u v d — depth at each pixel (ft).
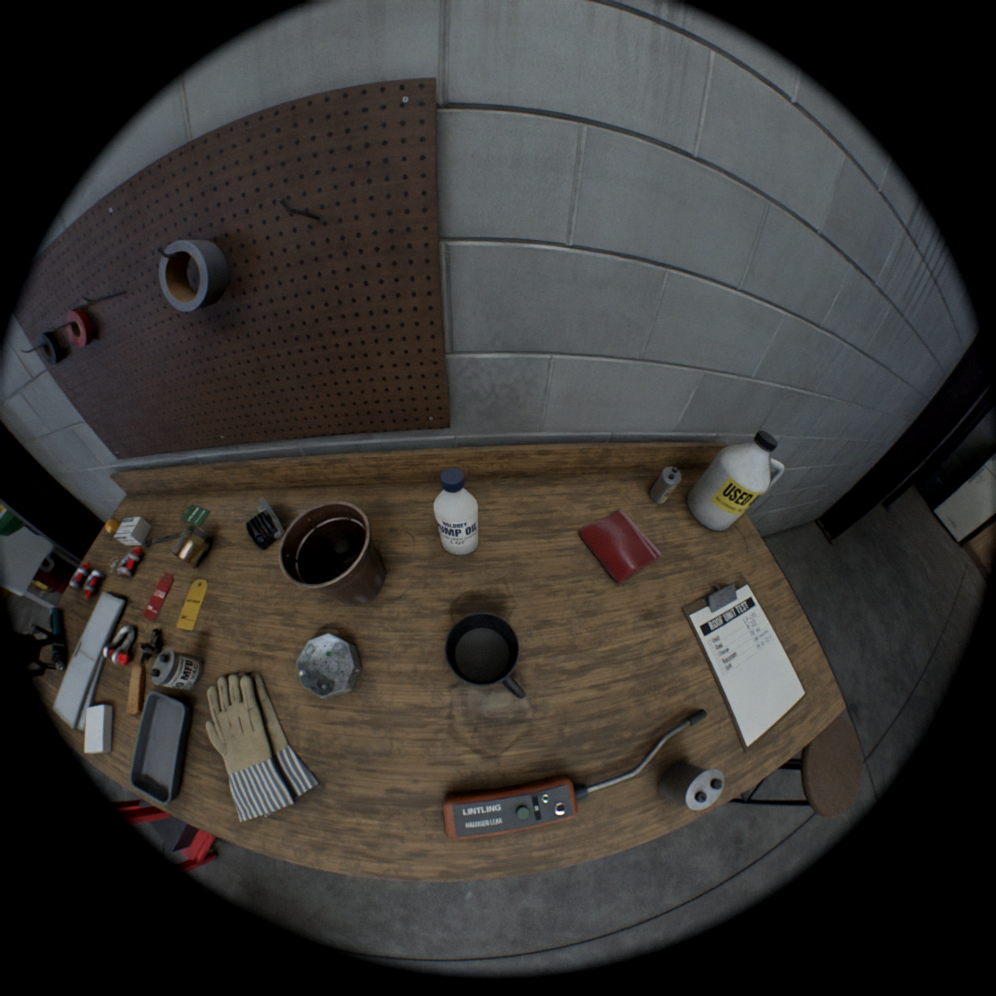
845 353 1.600
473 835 0.664
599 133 0.756
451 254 1.195
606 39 0.391
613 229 1.121
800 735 0.800
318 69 0.411
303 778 0.782
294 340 1.315
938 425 2.035
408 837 0.677
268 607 1.422
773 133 0.545
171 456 1.806
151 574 1.363
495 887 1.404
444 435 2.109
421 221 0.999
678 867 1.308
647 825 0.685
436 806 0.805
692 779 0.697
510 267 1.272
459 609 1.564
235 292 1.026
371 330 1.366
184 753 0.654
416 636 1.431
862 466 3.572
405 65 0.484
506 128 0.753
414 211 0.960
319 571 1.501
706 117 0.598
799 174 0.666
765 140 0.592
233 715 0.872
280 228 0.874
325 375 1.515
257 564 1.621
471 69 0.531
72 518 1.861
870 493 3.877
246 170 0.621
